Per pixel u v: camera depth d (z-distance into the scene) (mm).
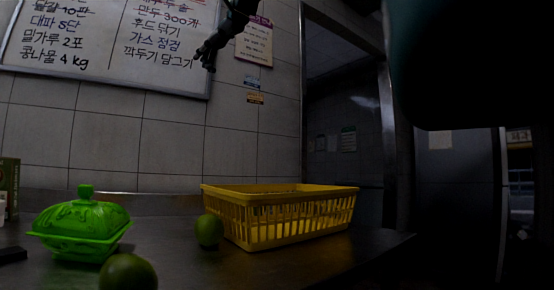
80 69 624
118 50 705
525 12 52
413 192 1983
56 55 571
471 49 85
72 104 613
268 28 1127
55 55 569
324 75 3686
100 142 665
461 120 221
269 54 1112
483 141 1372
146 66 767
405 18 93
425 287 1513
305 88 1233
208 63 598
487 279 1175
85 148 633
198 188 859
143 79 759
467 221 1407
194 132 871
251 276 338
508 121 204
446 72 113
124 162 709
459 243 1427
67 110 602
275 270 365
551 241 153
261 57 1082
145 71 764
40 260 249
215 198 570
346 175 3576
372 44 1763
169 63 819
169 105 820
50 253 283
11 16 467
